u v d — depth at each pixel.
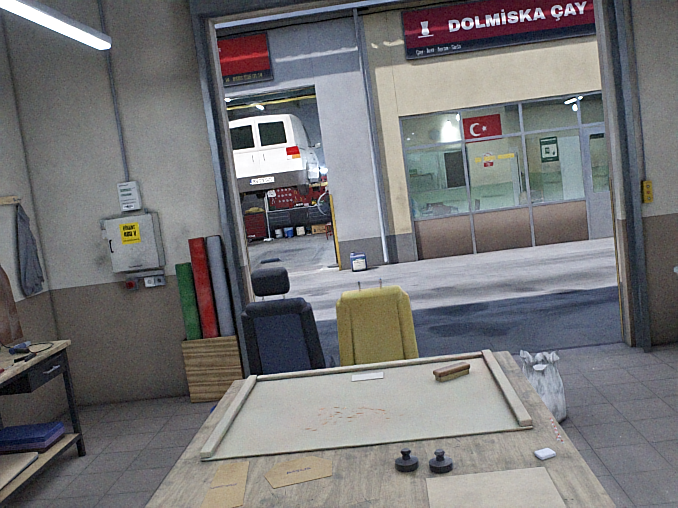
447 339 6.460
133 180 5.537
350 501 1.781
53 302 5.721
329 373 2.939
